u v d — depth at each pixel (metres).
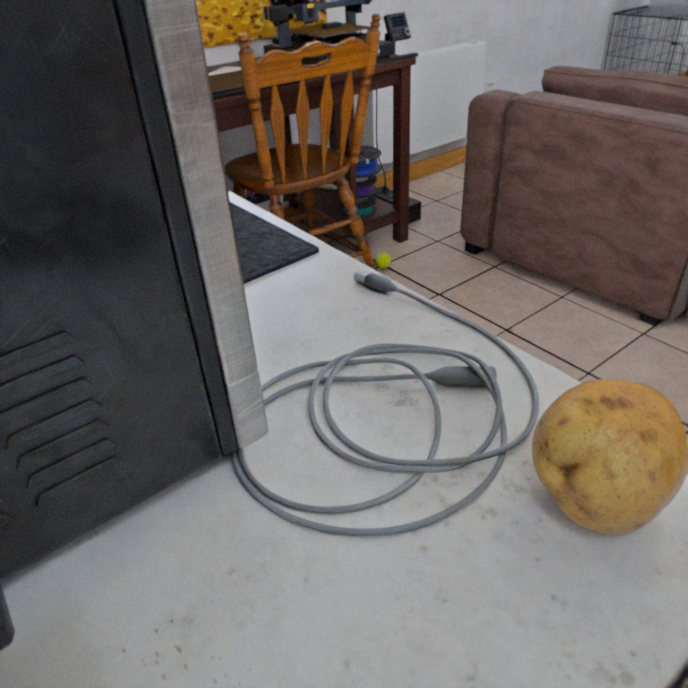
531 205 2.141
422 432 0.375
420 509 0.327
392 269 2.415
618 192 1.884
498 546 0.306
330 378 0.410
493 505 0.327
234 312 0.301
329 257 0.572
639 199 1.843
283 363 0.439
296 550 0.309
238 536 0.317
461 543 0.308
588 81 1.990
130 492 0.309
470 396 0.401
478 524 0.317
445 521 0.320
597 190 1.934
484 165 2.223
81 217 0.233
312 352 0.448
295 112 1.999
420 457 0.358
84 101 0.215
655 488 0.269
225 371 0.315
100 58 0.213
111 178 0.233
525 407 0.390
